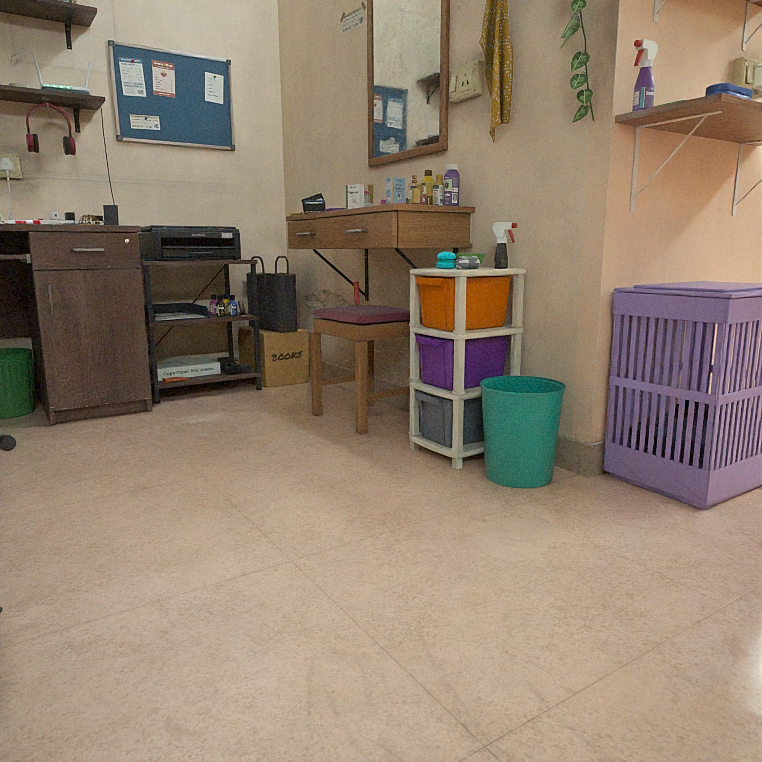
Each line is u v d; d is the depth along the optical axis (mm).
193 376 2875
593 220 1691
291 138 3154
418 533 1454
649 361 1637
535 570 1282
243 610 1147
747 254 2085
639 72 1565
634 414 1695
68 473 1866
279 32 3128
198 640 1059
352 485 1754
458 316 1778
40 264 2246
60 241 2269
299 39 2962
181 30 2887
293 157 3160
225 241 2910
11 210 2609
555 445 1738
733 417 1550
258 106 3144
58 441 2184
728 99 1398
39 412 2583
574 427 1831
